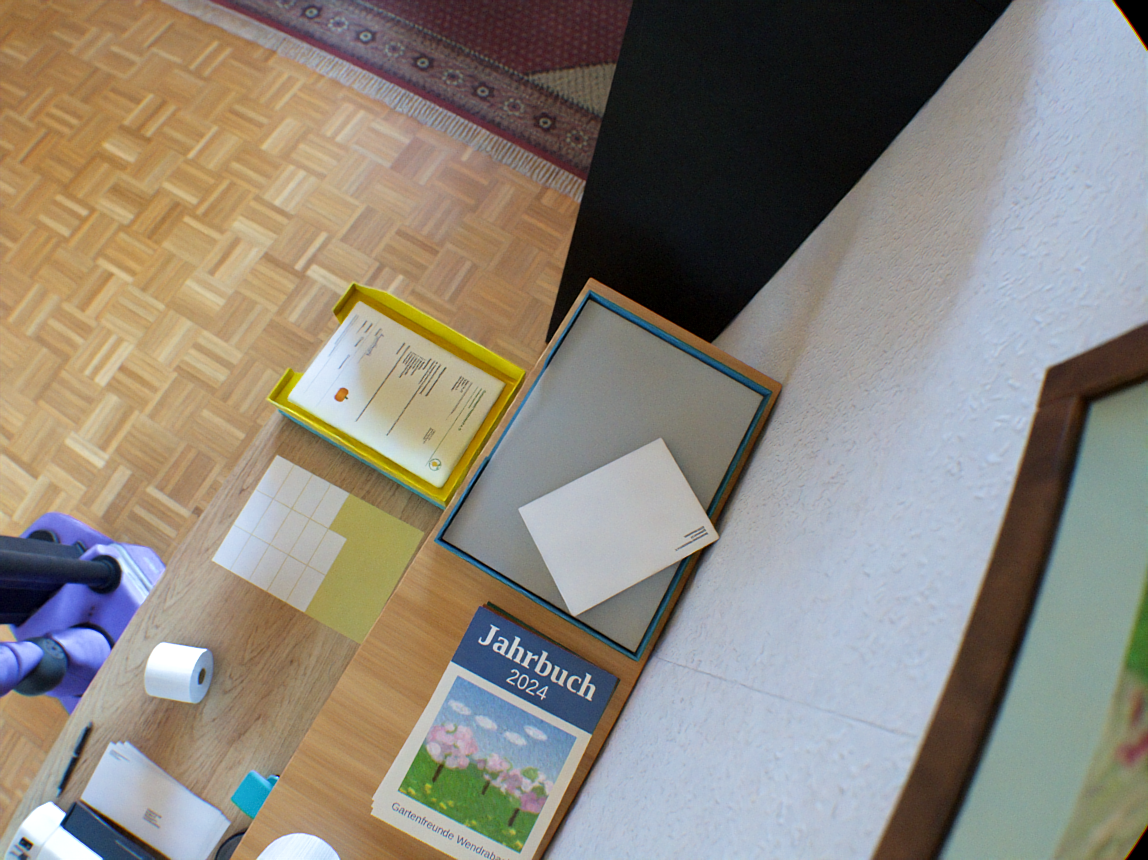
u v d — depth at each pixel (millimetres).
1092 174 296
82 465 1777
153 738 959
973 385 324
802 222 1005
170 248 1968
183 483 1788
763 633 409
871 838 218
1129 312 227
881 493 362
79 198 1993
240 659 1002
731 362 691
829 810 250
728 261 1191
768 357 841
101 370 1852
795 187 950
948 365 362
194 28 2204
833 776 261
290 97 2145
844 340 576
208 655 973
